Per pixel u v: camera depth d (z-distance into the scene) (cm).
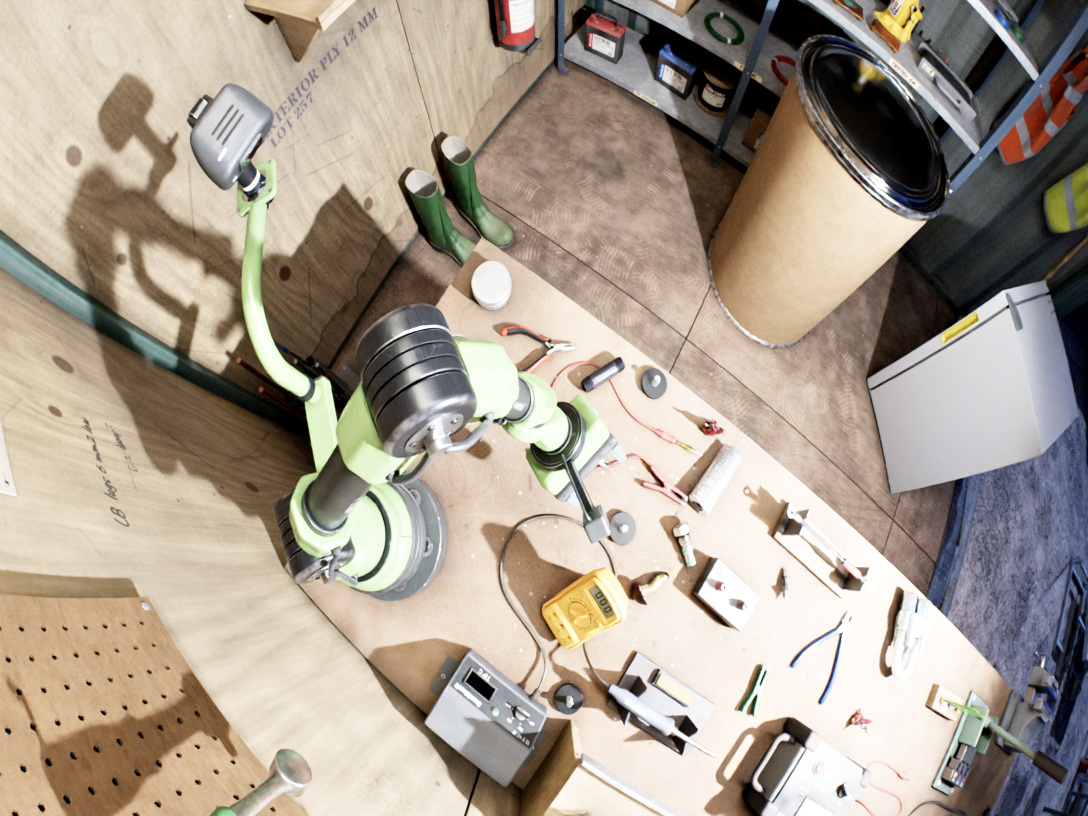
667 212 181.9
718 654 62.9
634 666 62.6
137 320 78.5
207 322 101.8
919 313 167.7
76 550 27.5
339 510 34.0
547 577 67.2
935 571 139.8
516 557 68.0
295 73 89.2
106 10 37.2
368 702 54.9
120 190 60.5
